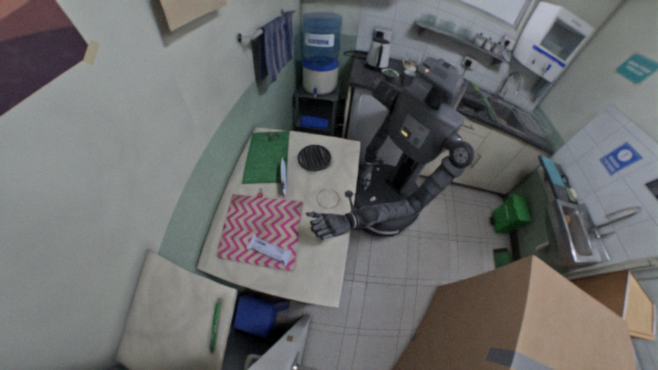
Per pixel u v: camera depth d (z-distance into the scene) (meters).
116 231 0.293
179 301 0.346
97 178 0.238
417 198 0.895
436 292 1.293
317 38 1.108
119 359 0.227
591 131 0.704
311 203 0.830
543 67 0.807
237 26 0.591
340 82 1.640
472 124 1.185
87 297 0.199
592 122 0.691
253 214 0.785
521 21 0.774
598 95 0.628
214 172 0.743
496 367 0.384
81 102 0.176
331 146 0.991
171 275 0.376
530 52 0.789
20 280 0.101
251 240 0.721
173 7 0.260
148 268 0.372
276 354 0.250
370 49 1.170
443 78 0.582
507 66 1.099
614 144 0.553
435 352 0.770
